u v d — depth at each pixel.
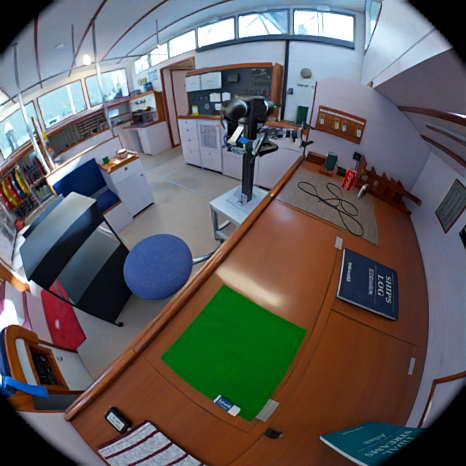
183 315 0.355
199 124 2.062
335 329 0.305
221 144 2.118
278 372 0.252
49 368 0.308
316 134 0.886
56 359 0.416
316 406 0.173
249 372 0.258
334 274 0.418
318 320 0.330
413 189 0.598
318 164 0.957
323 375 0.228
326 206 0.640
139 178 1.651
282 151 1.663
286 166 1.754
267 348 0.295
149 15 0.712
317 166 0.939
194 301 0.383
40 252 0.410
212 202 1.261
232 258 0.476
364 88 0.500
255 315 0.355
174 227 1.723
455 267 0.175
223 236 1.446
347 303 0.349
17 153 1.178
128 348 0.279
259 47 1.283
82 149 2.702
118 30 0.790
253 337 0.316
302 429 0.134
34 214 2.093
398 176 0.658
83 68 1.426
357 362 0.227
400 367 0.162
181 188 2.273
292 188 0.735
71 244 0.551
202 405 0.200
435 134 0.243
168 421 0.159
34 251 0.409
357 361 0.229
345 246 0.488
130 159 1.443
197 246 1.540
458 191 0.200
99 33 0.638
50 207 0.723
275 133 0.917
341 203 0.649
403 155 0.565
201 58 1.741
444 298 0.183
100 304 0.751
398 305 0.286
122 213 1.633
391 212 0.620
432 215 0.384
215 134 2.090
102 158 1.392
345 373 0.216
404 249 0.447
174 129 3.397
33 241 0.452
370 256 0.448
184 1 0.593
